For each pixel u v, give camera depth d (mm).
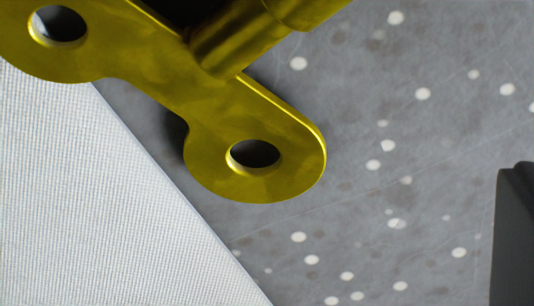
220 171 149
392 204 158
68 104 142
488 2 135
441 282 169
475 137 149
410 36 138
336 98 144
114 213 156
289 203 157
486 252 165
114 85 142
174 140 149
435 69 141
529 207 70
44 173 150
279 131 143
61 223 157
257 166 152
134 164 149
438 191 156
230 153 150
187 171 153
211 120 142
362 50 139
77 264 163
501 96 145
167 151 150
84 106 142
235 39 128
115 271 164
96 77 137
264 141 149
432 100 145
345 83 143
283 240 162
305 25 124
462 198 157
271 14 125
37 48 134
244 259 165
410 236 162
